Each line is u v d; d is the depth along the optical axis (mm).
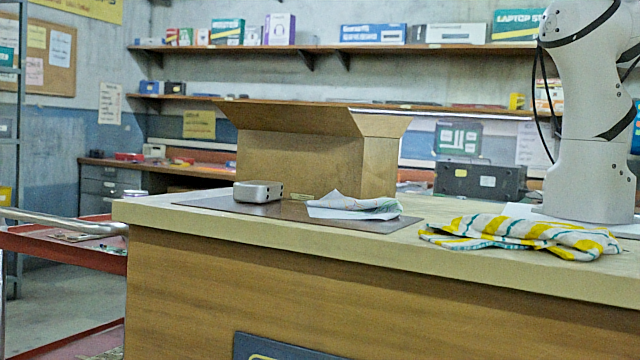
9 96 3586
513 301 718
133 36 4469
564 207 1020
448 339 756
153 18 4615
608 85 979
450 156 3646
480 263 704
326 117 1031
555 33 970
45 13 3756
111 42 4278
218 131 4399
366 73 3860
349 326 817
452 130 3628
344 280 817
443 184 3082
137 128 4604
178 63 4530
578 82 999
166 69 4584
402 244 746
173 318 954
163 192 4060
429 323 766
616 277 640
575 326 689
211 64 4396
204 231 881
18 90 3153
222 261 906
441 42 3431
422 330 771
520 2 3420
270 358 867
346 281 815
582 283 656
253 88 4246
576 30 949
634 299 634
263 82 4207
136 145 4612
